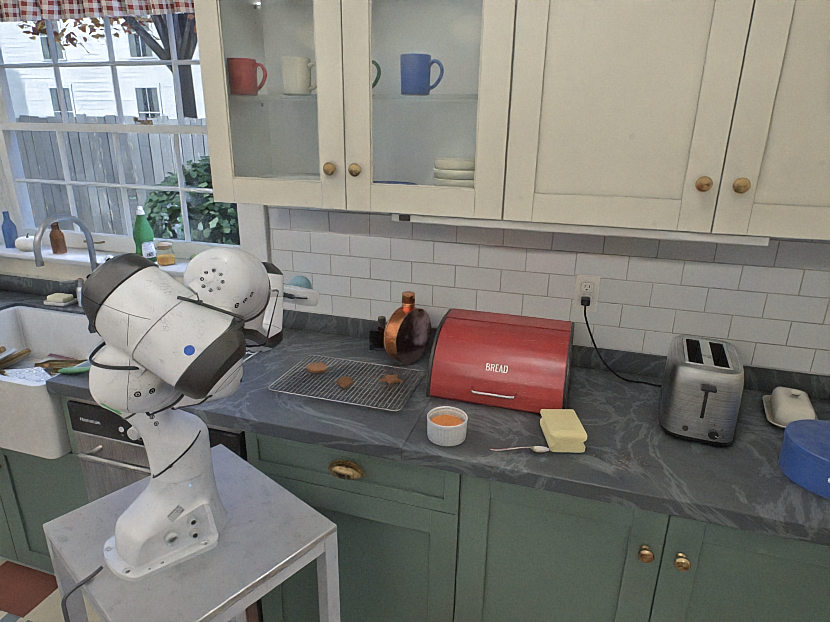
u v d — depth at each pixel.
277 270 1.082
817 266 1.456
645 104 1.186
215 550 1.029
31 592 1.967
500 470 1.213
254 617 1.650
